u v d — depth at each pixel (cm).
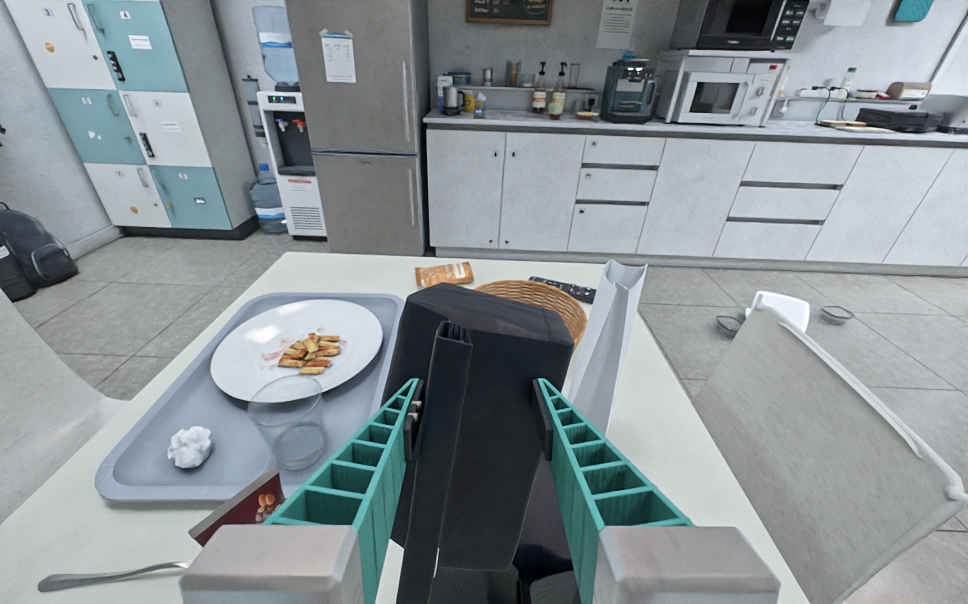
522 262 93.6
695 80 204.6
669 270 253.4
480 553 15.6
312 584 5.9
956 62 242.5
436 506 12.2
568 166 223.1
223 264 242.2
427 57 236.2
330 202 228.4
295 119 243.3
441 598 34.5
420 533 12.4
